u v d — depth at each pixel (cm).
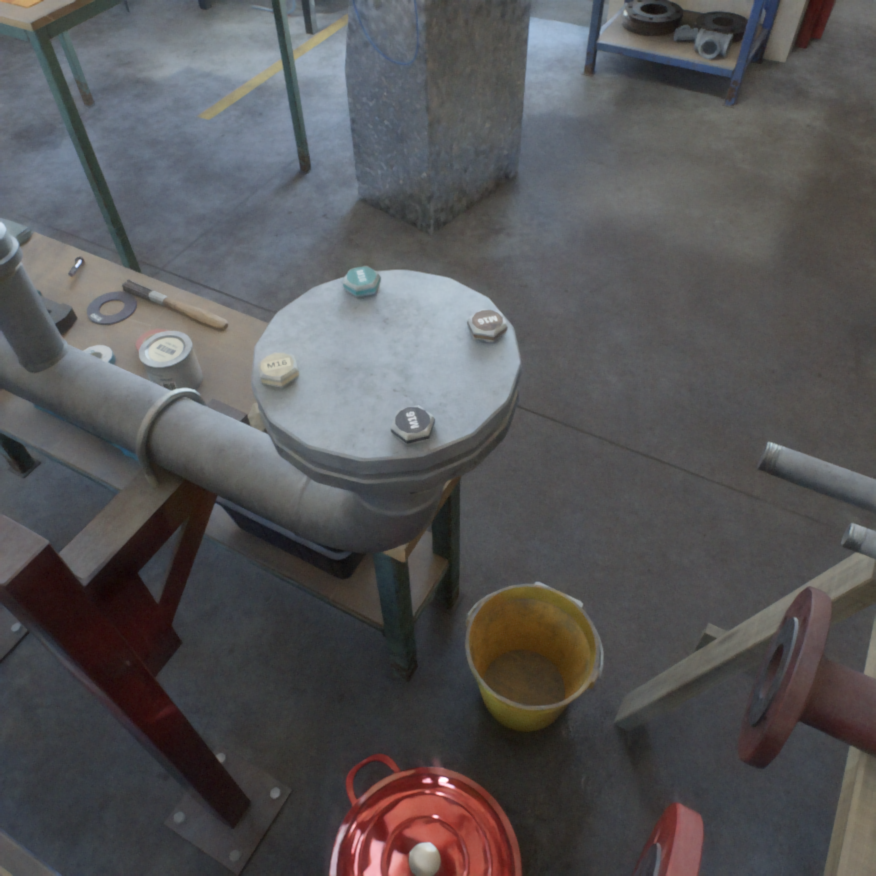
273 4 216.1
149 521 77.1
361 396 49.1
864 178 247.7
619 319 207.0
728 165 254.3
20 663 147.7
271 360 49.9
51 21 155.3
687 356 197.4
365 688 143.0
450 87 204.7
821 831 126.0
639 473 173.7
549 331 204.5
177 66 309.7
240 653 148.0
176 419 75.3
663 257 223.7
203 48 319.9
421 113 204.6
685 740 135.8
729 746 134.9
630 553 160.4
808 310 207.6
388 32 195.0
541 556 160.4
